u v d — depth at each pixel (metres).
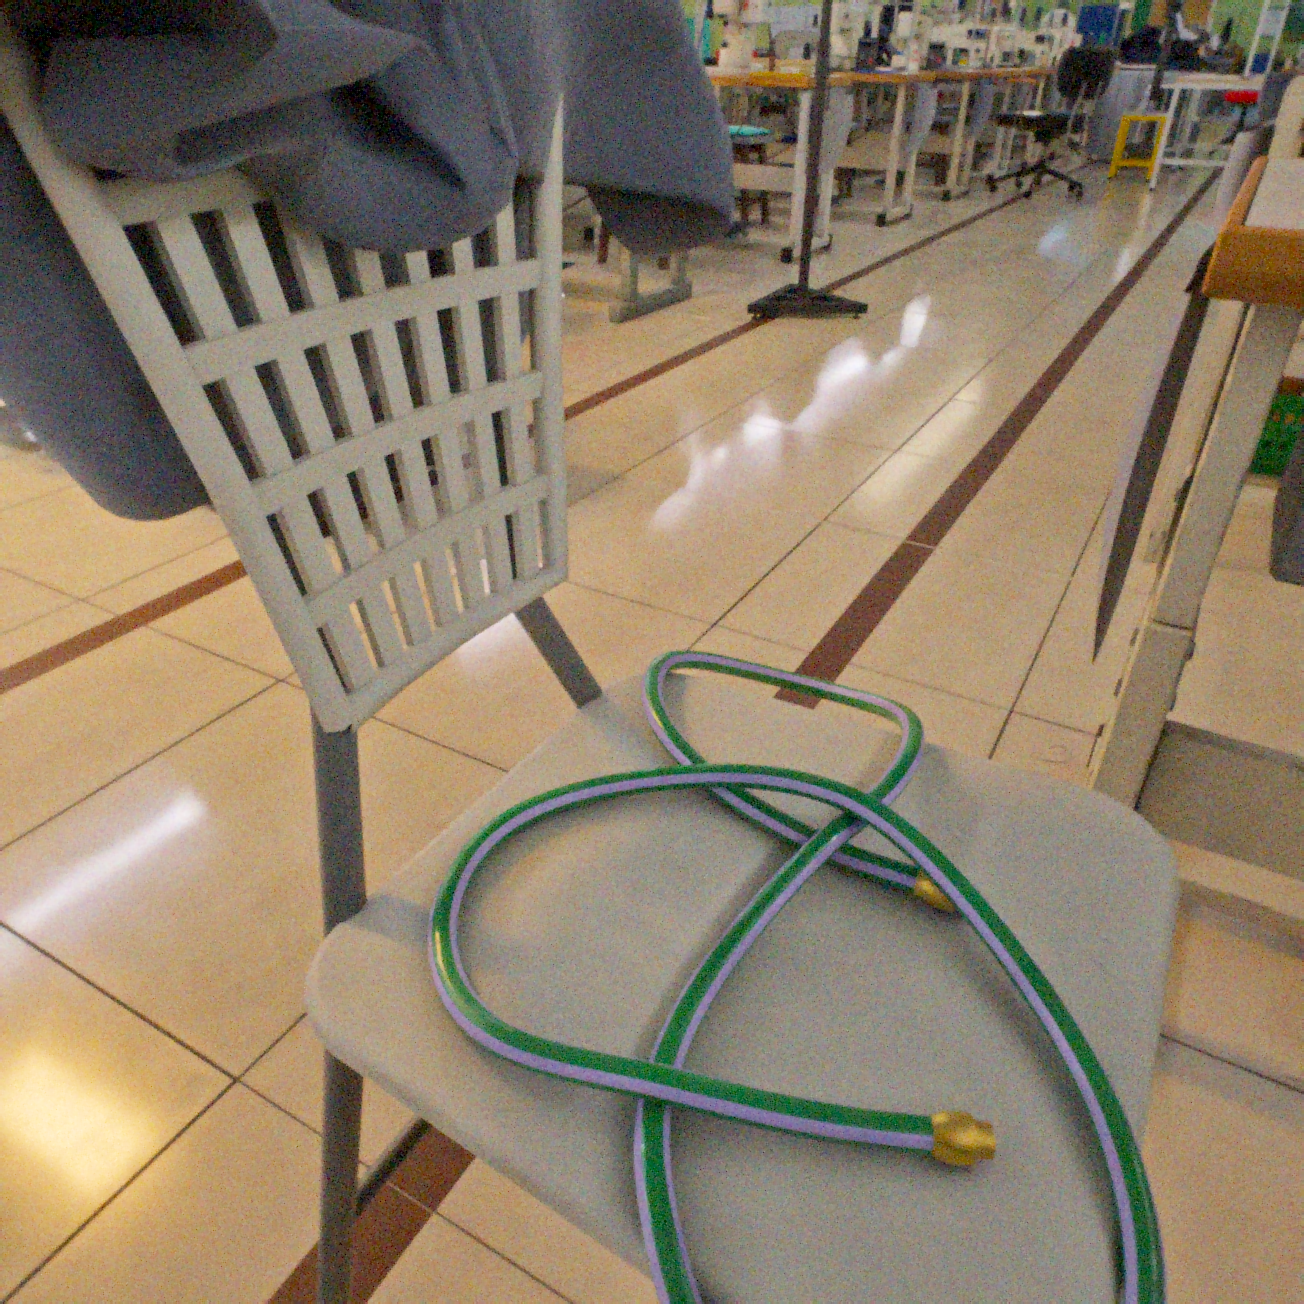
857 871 0.507
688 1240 0.356
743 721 0.632
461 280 0.485
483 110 0.389
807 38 9.315
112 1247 0.786
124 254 0.326
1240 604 1.736
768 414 2.624
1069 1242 0.357
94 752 1.335
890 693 1.481
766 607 1.707
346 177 0.380
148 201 0.338
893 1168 0.379
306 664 0.429
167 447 0.387
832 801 0.512
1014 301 3.874
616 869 0.516
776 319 3.567
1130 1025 0.437
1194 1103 0.905
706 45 7.552
